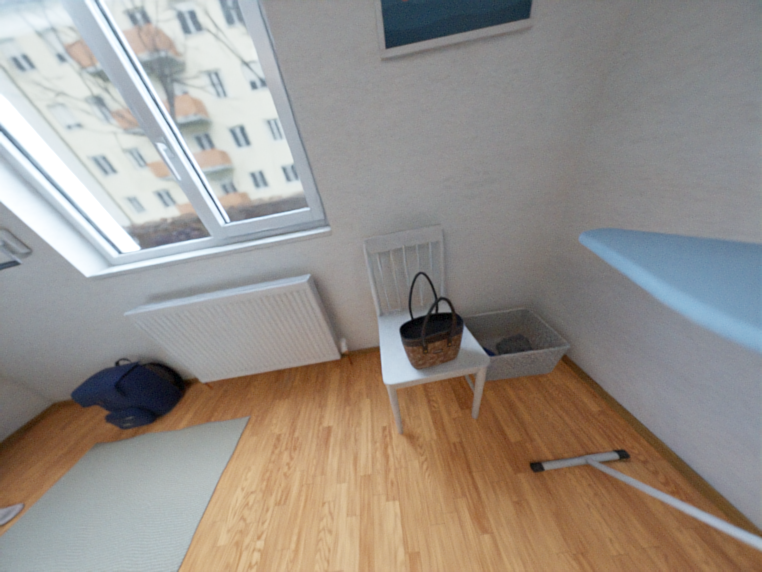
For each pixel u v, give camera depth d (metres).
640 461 0.746
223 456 0.997
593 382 0.965
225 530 0.776
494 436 0.886
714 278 0.327
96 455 1.112
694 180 0.569
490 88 0.711
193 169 0.880
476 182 0.875
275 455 0.968
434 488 0.778
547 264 1.125
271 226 1.002
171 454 1.050
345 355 1.411
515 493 0.731
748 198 0.493
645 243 0.455
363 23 0.608
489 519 0.690
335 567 0.658
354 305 1.193
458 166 0.836
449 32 0.621
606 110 0.739
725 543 0.579
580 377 1.030
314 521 0.756
